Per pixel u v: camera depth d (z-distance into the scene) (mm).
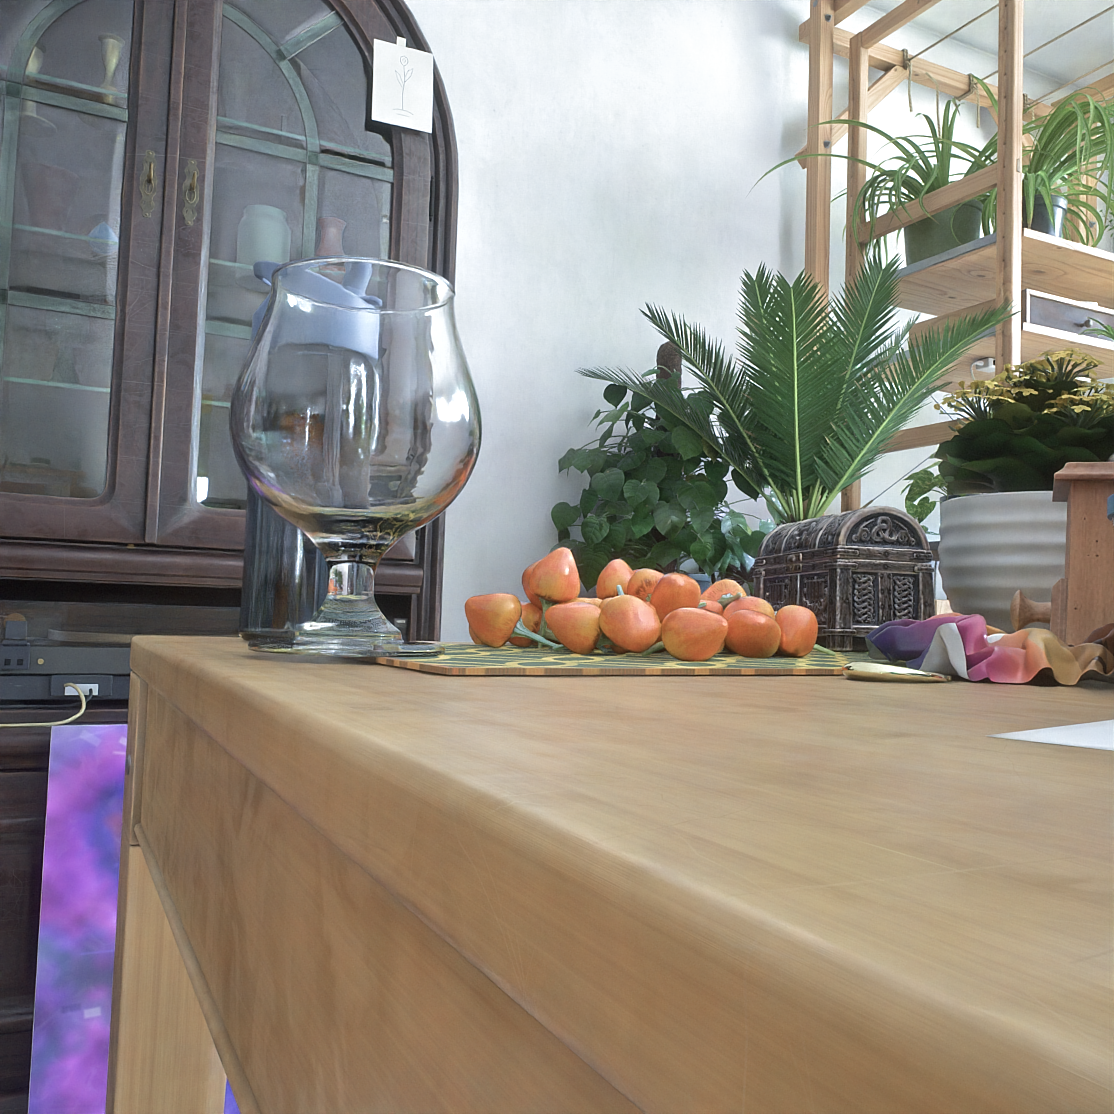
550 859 107
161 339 1565
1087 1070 55
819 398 1864
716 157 2578
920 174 2438
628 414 2208
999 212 2143
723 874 92
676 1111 84
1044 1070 56
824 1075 69
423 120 1762
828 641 709
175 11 1593
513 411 2301
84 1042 1337
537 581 550
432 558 1761
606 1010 95
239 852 297
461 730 196
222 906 318
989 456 757
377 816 161
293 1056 225
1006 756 185
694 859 98
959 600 762
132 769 580
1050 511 706
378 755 167
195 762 389
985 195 2376
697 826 113
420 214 1769
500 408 2287
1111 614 531
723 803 128
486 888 121
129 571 1540
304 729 210
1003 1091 57
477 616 543
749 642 534
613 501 2087
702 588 2204
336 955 199
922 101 2908
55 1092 1314
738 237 2600
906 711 274
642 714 240
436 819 137
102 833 1386
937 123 2728
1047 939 76
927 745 198
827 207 2560
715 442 2180
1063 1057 56
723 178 2586
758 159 2638
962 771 164
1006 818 124
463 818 129
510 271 2310
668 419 2153
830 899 85
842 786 144
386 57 1746
